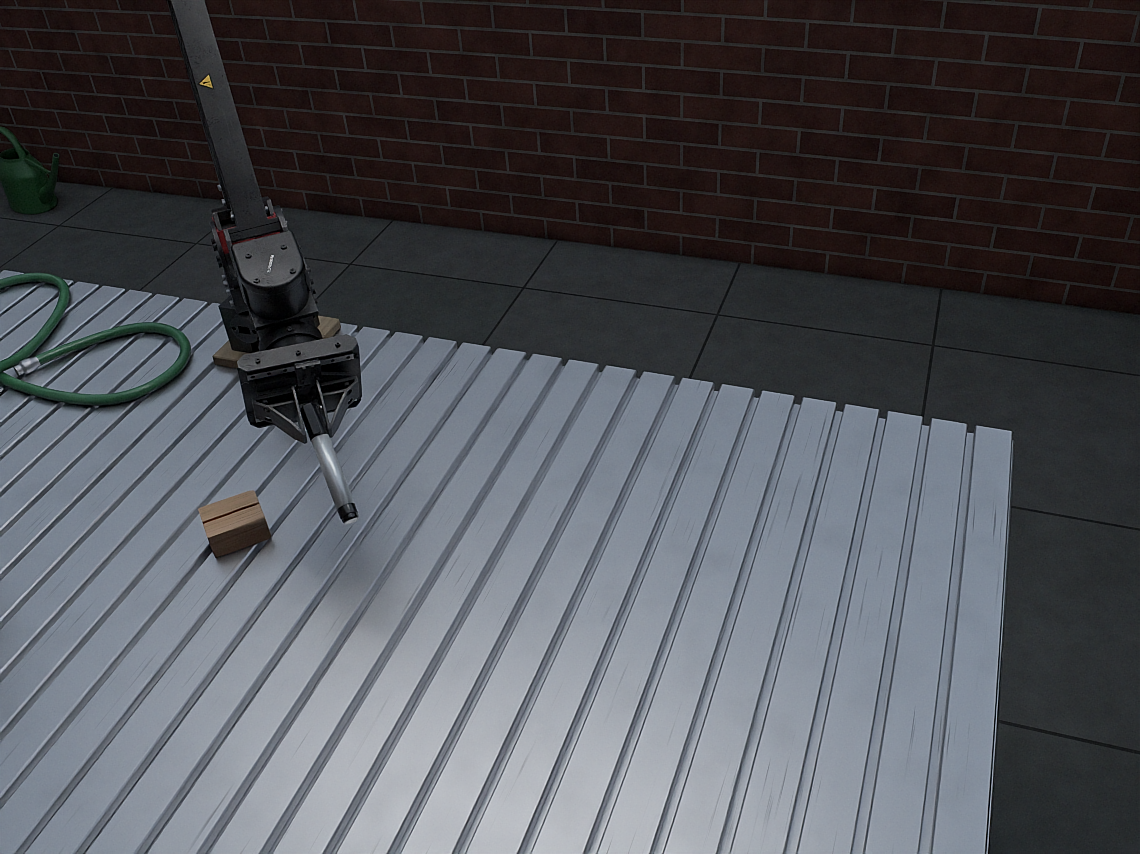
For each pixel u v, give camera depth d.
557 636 0.980
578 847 0.806
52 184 3.684
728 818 0.828
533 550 1.058
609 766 0.861
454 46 3.104
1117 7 2.451
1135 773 1.817
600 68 2.994
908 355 2.816
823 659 0.932
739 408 1.216
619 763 0.868
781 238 3.136
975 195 2.854
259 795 0.857
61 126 3.828
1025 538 2.272
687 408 1.221
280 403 0.984
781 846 0.797
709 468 1.138
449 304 3.146
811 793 0.830
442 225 3.528
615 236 3.327
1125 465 2.432
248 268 0.980
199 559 1.078
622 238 3.323
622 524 1.079
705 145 3.033
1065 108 2.634
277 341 1.012
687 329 2.971
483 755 0.875
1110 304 2.912
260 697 0.934
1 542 1.110
